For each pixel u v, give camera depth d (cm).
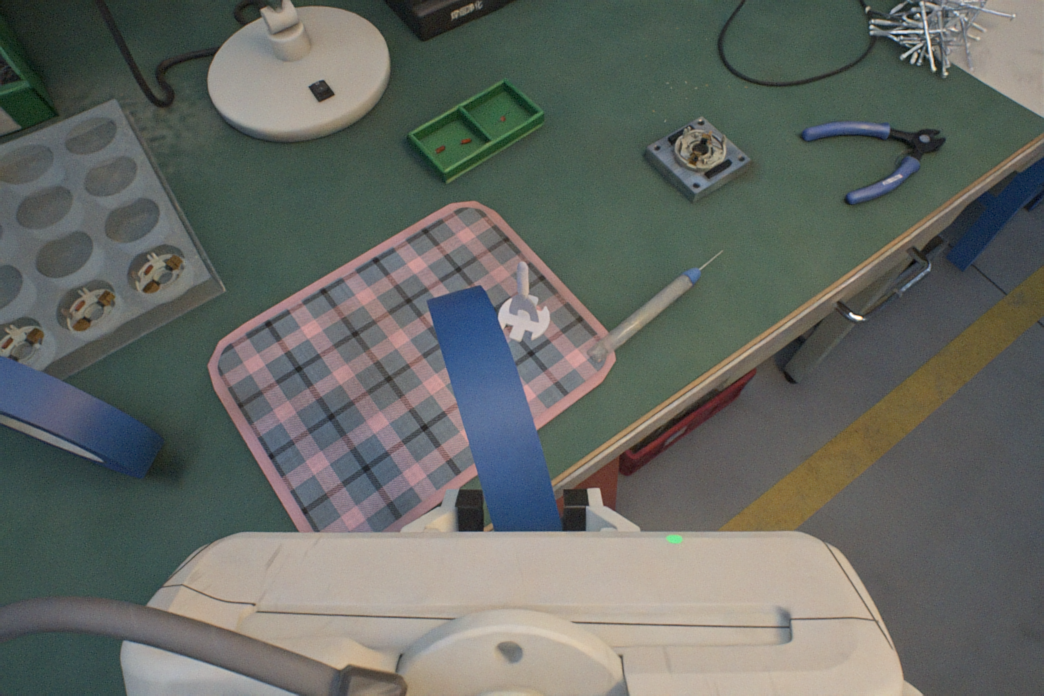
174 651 11.4
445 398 43.1
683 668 14.7
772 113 55.2
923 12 56.7
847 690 14.0
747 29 60.1
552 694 14.6
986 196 127.5
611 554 19.2
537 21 60.7
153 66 58.4
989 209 128.3
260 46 55.7
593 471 43.4
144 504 40.2
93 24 61.2
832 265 48.1
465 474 40.7
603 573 18.3
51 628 11.7
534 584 17.8
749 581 17.9
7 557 38.8
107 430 33.4
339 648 14.0
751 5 61.8
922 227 49.8
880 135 53.3
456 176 51.9
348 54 55.4
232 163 52.9
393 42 59.5
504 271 47.7
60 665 36.1
